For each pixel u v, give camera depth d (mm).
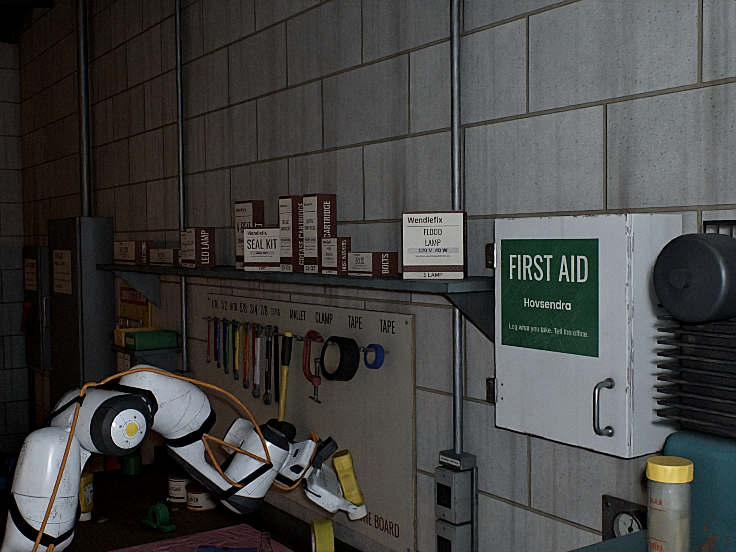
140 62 3686
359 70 2328
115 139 3984
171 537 2725
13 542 1467
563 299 1559
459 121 1970
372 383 2299
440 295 2076
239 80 2920
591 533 1712
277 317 2723
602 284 1485
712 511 968
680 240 898
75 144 4506
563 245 1555
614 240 1461
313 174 2542
